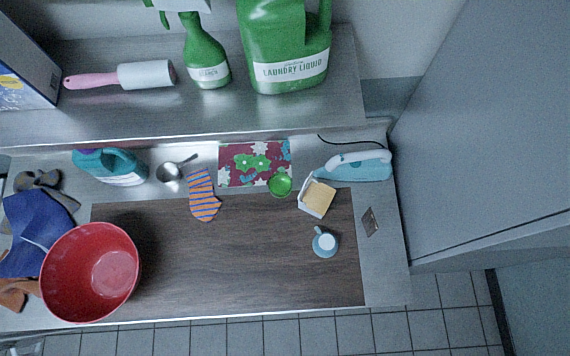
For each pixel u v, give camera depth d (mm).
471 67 726
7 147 682
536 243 724
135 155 1137
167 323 1882
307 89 716
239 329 1868
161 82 691
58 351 1842
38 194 1162
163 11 539
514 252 904
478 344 1828
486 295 1910
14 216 1155
